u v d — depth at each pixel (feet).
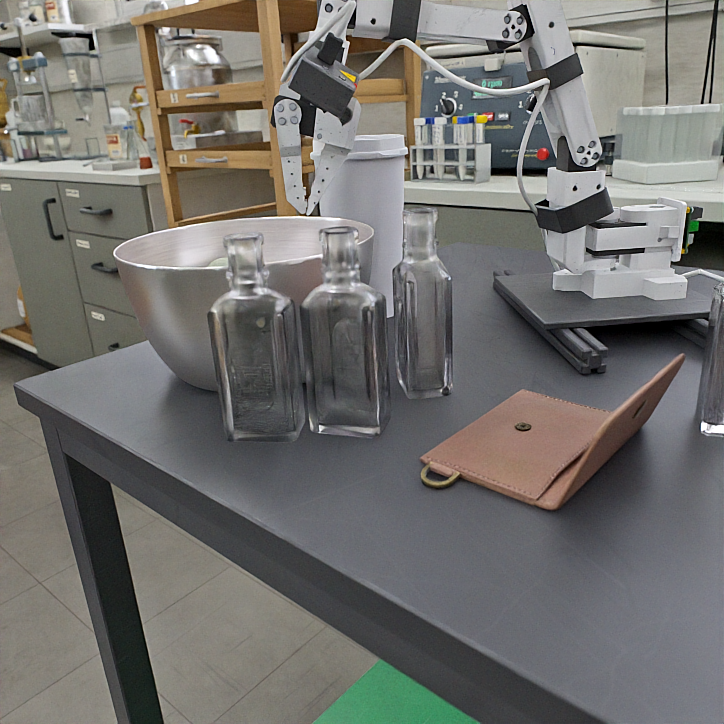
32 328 9.097
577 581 0.932
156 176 6.280
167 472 1.285
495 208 3.891
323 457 1.301
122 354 1.931
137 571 5.327
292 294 1.443
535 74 1.751
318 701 4.070
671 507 1.086
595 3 5.232
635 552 0.985
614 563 0.964
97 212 6.640
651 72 5.254
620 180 3.911
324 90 1.452
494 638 0.842
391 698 3.178
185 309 1.441
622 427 1.107
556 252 1.918
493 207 3.802
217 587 5.097
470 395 1.538
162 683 4.261
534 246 3.748
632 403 1.041
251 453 1.331
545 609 0.885
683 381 1.550
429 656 0.956
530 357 1.742
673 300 1.861
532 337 1.886
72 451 1.705
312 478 1.229
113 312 7.369
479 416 1.434
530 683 0.786
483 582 0.940
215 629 4.683
